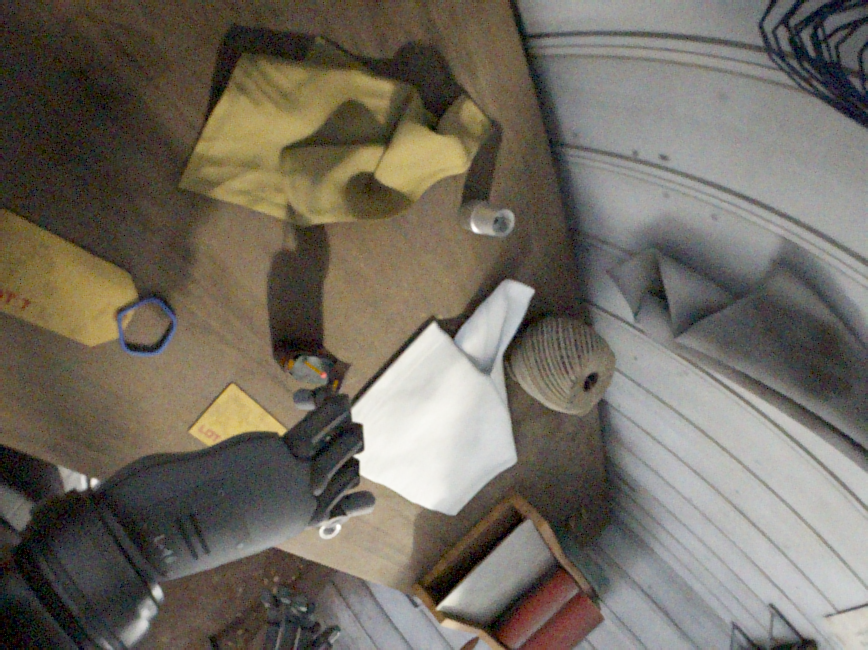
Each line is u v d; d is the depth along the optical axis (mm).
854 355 219
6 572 59
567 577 887
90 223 88
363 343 310
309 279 229
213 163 111
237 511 126
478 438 521
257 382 269
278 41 66
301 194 158
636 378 557
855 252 157
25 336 102
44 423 149
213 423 265
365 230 222
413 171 192
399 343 336
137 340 170
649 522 1063
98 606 84
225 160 115
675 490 765
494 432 525
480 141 196
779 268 210
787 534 539
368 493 202
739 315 265
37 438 150
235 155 115
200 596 1251
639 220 285
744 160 155
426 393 390
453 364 378
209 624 1379
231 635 1522
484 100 163
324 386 172
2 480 207
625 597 1256
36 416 141
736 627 1065
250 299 211
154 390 207
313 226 195
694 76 111
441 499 578
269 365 265
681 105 140
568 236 334
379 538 556
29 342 107
